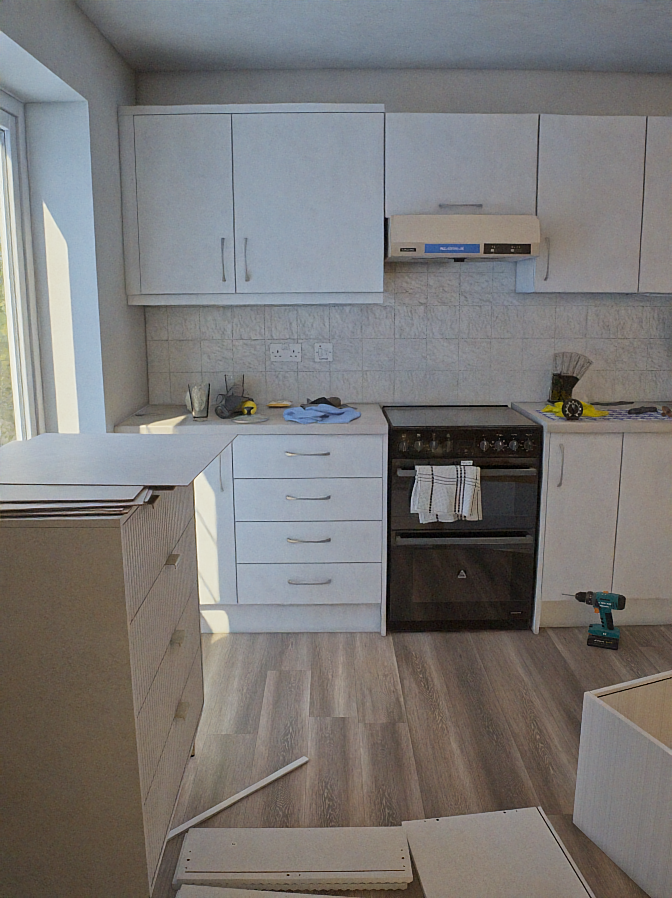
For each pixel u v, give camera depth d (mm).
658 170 3019
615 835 1821
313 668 2861
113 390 2925
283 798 2102
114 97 2916
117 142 2967
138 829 1505
